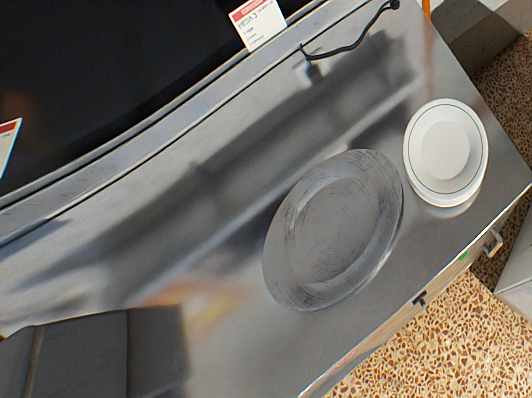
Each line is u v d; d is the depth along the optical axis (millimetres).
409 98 698
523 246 1014
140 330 484
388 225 569
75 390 408
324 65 729
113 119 446
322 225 573
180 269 525
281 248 544
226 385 455
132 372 462
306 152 639
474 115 627
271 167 621
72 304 501
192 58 500
